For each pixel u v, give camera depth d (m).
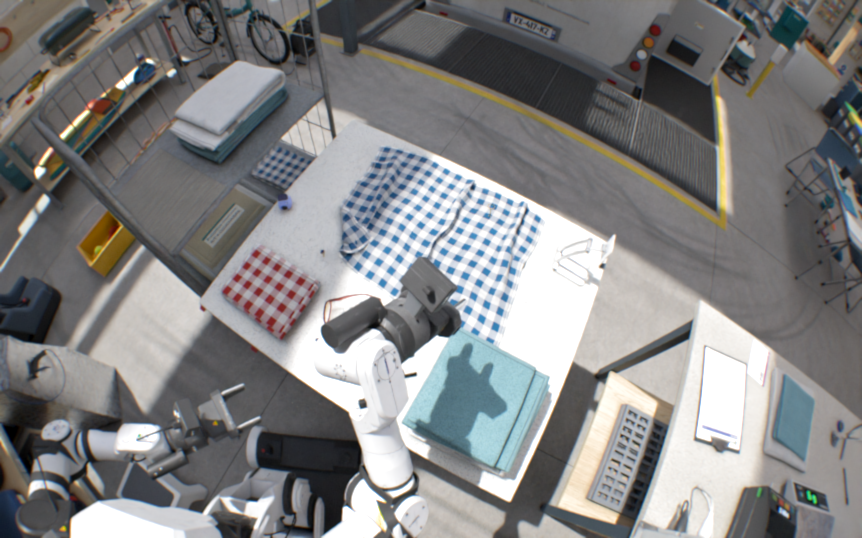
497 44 3.138
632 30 2.590
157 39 3.210
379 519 0.504
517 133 2.599
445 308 0.623
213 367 1.798
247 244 1.100
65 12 2.274
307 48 2.779
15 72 2.086
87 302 1.884
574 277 1.097
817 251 2.405
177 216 0.992
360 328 0.498
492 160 2.467
